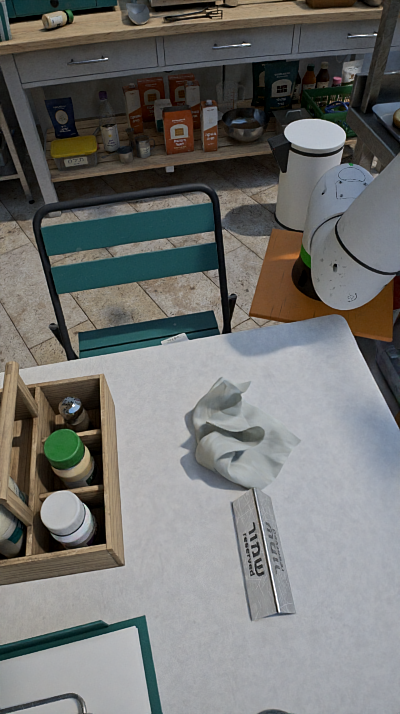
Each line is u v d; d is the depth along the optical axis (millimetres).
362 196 646
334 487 644
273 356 788
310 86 2476
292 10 1772
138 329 1216
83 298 1923
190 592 566
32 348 1765
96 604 559
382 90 994
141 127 2361
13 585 574
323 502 631
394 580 566
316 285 749
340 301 730
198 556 592
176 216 1006
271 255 1059
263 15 1737
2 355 1748
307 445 685
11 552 548
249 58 1871
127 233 1004
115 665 494
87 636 535
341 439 689
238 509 617
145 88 2318
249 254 2067
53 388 663
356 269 677
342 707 487
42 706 471
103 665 495
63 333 1086
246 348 797
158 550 598
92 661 497
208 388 751
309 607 551
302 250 942
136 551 598
